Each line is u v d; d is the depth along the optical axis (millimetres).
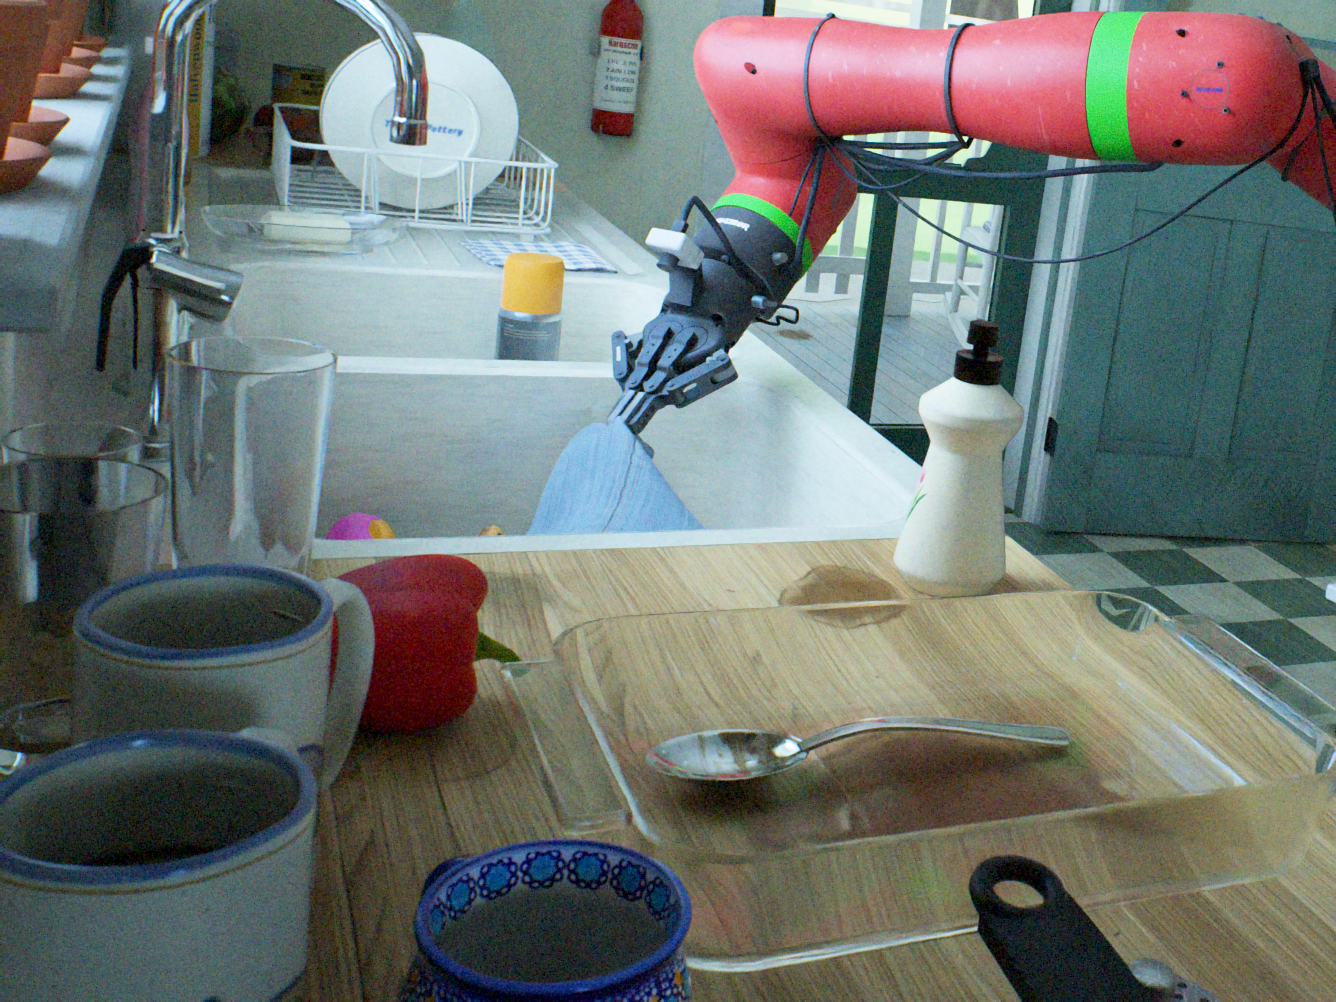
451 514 1350
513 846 491
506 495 1371
